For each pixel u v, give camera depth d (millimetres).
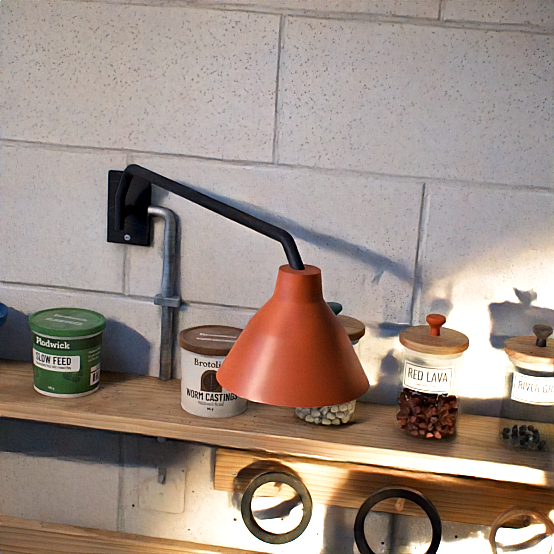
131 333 1810
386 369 1754
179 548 1858
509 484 1758
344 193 1701
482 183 1664
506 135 1643
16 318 1837
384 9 1630
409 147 1670
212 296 1773
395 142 1671
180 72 1700
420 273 1711
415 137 1665
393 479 1771
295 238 1730
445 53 1630
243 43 1674
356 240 1715
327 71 1664
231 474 1814
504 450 1627
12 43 1732
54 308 1770
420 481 1764
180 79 1702
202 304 1779
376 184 1690
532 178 1651
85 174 1761
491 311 1706
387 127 1668
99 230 1779
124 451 1861
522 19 1602
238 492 1820
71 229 1786
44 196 1781
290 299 1306
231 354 1335
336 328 1317
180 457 1839
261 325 1310
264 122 1696
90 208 1773
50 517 1912
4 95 1753
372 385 1764
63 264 1802
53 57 1726
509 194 1662
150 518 1881
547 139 1634
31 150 1767
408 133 1665
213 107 1704
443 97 1645
